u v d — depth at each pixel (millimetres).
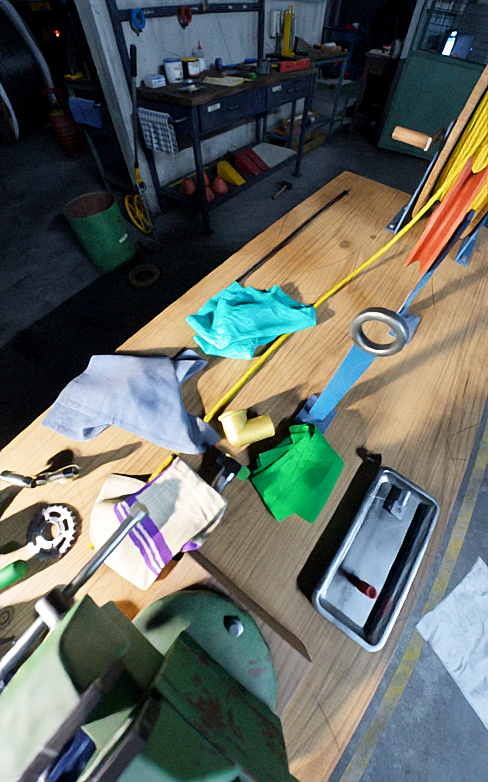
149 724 106
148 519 299
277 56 1942
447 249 327
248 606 251
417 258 339
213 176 2102
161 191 1984
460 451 368
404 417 394
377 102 3274
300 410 393
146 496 309
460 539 1034
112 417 372
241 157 2082
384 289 529
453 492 341
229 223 2097
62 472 320
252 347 428
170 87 1398
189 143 1986
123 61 1300
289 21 1732
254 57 1924
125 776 93
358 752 715
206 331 445
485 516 1075
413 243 611
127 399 375
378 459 346
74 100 1616
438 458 364
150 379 392
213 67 1734
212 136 2110
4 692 128
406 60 2156
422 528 314
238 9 1556
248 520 326
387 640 265
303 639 267
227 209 2202
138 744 96
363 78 2699
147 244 1957
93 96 1665
